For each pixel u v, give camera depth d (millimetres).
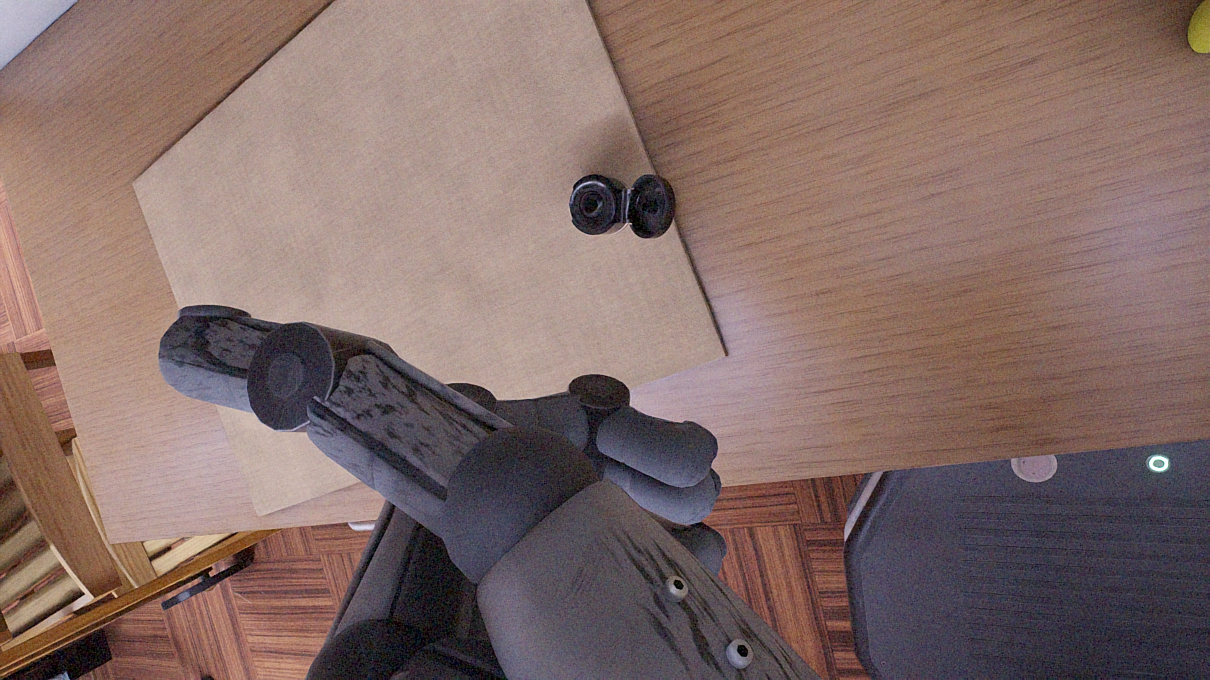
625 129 321
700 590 70
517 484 75
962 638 807
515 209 355
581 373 353
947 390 280
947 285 274
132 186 510
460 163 366
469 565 76
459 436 84
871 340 291
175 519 557
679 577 69
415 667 71
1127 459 704
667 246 320
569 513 73
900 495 813
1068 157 249
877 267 285
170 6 459
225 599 1936
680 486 127
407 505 83
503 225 360
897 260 281
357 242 409
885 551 831
